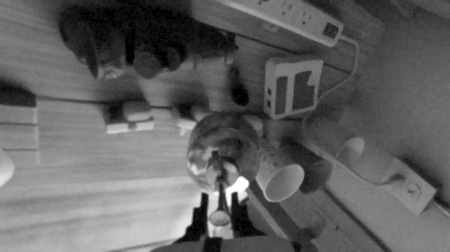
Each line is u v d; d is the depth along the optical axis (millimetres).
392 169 596
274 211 745
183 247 153
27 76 195
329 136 560
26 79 196
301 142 606
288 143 554
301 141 604
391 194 658
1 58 183
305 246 697
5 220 663
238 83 395
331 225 724
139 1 236
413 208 575
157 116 330
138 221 1069
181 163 401
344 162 603
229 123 284
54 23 191
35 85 201
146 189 1038
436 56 597
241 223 208
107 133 279
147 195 1055
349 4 483
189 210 1300
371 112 679
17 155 199
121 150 306
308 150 548
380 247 655
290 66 438
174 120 333
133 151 323
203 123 282
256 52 403
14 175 222
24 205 672
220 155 253
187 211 1292
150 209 1100
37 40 189
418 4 541
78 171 265
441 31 590
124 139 304
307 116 563
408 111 632
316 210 748
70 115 232
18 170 222
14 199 651
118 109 277
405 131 637
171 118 350
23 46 186
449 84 585
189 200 1270
